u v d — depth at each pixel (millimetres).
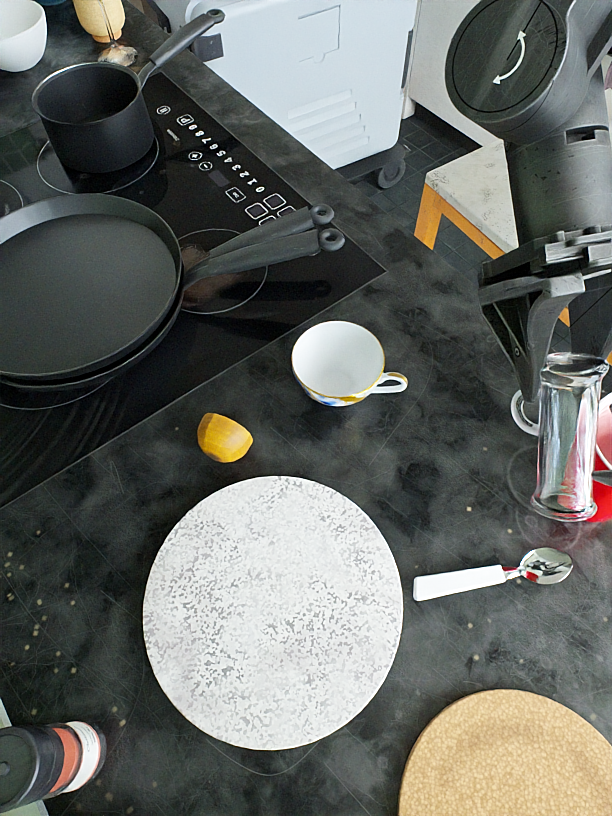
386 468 549
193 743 435
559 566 491
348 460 554
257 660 449
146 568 504
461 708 435
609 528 514
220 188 764
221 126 835
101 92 821
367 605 469
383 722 439
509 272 363
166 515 529
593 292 349
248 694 437
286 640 457
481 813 401
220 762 428
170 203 751
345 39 1495
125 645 472
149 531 522
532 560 498
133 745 435
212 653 453
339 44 1498
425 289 665
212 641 457
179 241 714
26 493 544
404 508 528
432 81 2068
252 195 756
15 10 923
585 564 498
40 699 453
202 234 720
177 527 507
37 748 331
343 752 430
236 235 718
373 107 1722
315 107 1619
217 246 708
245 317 649
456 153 2188
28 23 932
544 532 514
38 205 686
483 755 419
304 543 497
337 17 1439
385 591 475
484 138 2016
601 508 479
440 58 1982
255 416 582
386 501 532
